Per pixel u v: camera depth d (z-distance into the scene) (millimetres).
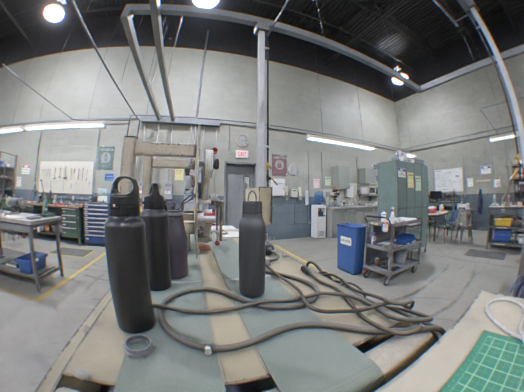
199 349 269
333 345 283
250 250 490
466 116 4777
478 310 205
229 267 728
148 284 327
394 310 378
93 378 145
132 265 297
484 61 1648
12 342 472
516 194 3127
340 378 201
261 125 1907
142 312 296
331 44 2294
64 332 938
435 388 103
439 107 5815
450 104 5335
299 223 5904
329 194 5973
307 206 6034
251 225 495
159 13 1609
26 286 1268
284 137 5918
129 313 280
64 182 3858
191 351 266
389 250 2262
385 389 134
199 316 383
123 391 144
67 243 3376
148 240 479
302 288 549
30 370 385
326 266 3279
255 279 486
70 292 1581
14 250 2006
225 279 608
